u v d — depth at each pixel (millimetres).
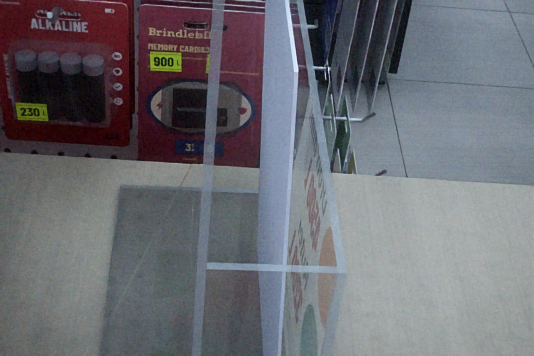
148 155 674
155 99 643
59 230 523
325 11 905
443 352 478
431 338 485
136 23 714
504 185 594
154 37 612
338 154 893
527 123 2469
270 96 394
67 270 499
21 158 571
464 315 500
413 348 478
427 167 2275
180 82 635
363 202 567
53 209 537
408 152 2317
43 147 787
